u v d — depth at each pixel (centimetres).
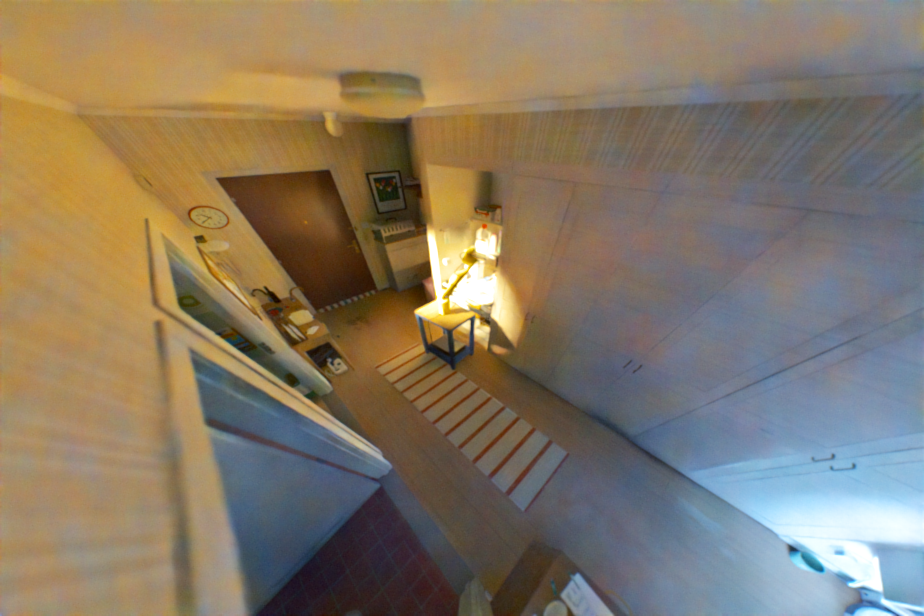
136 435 26.8
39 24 33.4
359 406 227.7
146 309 48.8
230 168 208.4
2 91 67.5
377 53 44.8
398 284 376.6
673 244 104.0
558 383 224.8
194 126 183.6
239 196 222.5
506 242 167.0
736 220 87.3
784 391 108.0
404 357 276.9
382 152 277.3
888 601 105.8
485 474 182.6
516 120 117.2
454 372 260.0
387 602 133.0
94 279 41.3
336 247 308.4
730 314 104.9
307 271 302.8
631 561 146.2
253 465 74.2
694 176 88.0
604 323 151.5
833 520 126.9
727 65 51.2
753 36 35.9
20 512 15.8
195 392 39.6
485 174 215.8
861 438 99.4
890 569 111.8
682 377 137.3
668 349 132.8
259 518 89.5
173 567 20.7
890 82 56.4
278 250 268.6
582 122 100.5
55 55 47.3
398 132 275.7
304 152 233.5
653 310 126.2
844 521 123.4
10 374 21.0
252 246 251.2
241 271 258.0
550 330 189.4
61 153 74.4
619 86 75.0
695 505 168.4
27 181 46.1
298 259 287.6
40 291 30.0
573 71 57.0
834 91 61.7
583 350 177.8
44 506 17.0
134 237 74.6
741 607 132.2
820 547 141.0
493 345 267.1
